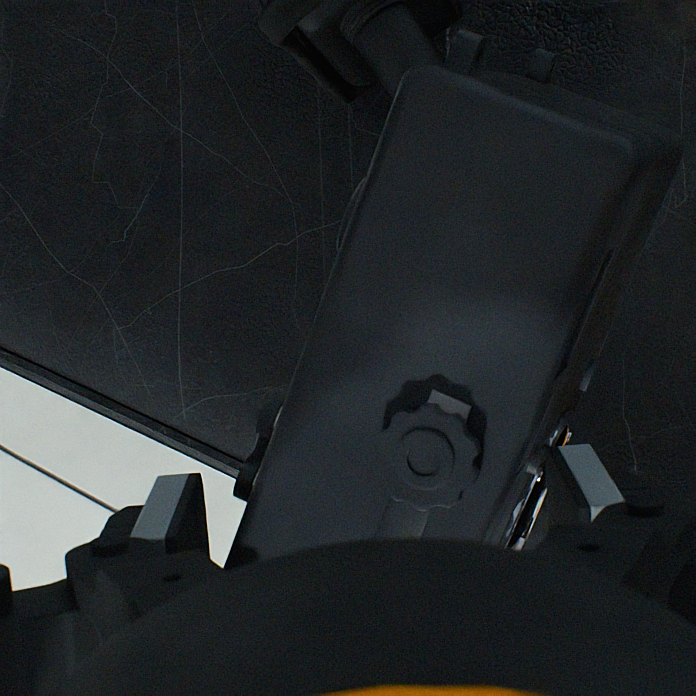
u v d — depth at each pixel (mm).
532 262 211
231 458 439
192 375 433
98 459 983
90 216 441
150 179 438
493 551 115
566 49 414
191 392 435
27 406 995
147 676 103
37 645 196
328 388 222
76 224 442
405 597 104
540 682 91
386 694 88
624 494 228
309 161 428
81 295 440
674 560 189
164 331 434
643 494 227
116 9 443
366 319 219
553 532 181
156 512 223
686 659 106
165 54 439
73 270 441
